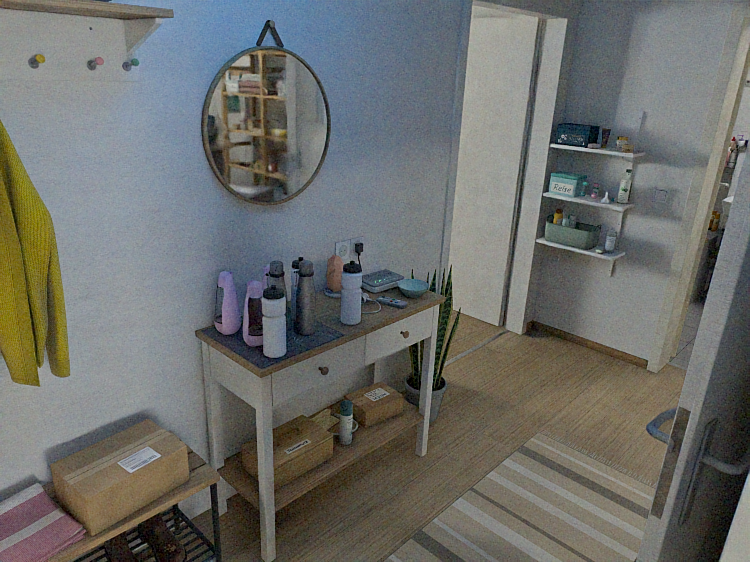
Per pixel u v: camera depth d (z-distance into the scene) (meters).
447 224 2.908
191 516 2.214
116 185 1.658
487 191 3.817
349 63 2.169
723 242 0.875
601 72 3.314
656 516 1.052
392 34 2.290
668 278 3.301
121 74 1.567
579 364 3.542
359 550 2.106
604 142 3.314
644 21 3.098
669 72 3.070
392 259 2.685
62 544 1.507
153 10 1.371
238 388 1.897
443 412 2.982
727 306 0.876
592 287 3.654
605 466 2.612
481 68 3.640
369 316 2.148
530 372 3.421
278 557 2.061
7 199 1.324
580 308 3.745
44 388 1.667
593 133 3.315
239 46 1.820
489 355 3.607
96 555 1.951
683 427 0.980
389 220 2.592
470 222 3.971
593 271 3.624
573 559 2.100
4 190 1.316
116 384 1.831
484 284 4.008
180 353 1.974
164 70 1.668
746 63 3.039
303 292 1.910
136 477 1.612
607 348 3.662
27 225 1.380
